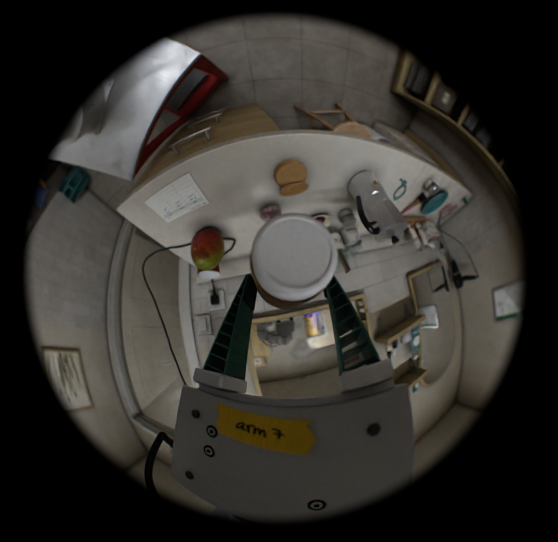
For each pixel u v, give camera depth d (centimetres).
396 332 41.5
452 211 38.0
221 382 6.7
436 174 19.6
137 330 84.2
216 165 21.6
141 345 82.1
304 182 27.5
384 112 40.5
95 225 52.0
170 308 139.4
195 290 62.5
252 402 6.0
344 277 59.7
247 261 63.2
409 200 36.1
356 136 18.3
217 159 20.4
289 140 19.3
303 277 6.5
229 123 28.3
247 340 11.5
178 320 146.4
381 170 25.2
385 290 56.0
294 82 33.4
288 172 25.3
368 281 58.2
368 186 25.7
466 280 37.4
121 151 10.7
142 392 56.0
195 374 7.3
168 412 75.9
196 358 51.0
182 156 22.8
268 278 6.5
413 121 33.9
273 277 6.5
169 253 157.0
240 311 11.8
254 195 32.3
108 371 38.2
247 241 52.7
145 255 115.7
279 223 7.1
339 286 10.0
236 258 64.0
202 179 23.7
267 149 20.8
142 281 106.7
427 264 56.9
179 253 48.5
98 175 33.5
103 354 41.3
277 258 6.7
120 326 68.6
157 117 10.5
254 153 21.2
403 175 25.0
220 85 29.3
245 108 37.9
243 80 29.5
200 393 5.8
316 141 19.6
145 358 79.9
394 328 47.1
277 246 6.8
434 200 32.5
